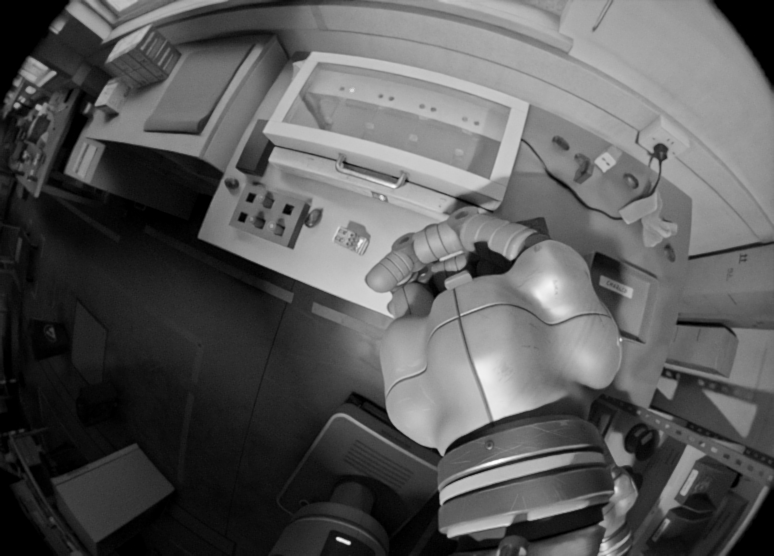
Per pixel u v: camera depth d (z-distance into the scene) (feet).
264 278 4.663
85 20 1.060
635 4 0.647
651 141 1.361
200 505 4.619
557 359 0.418
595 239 1.783
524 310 0.428
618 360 0.423
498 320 0.404
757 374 1.490
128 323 4.954
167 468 4.729
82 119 4.585
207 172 2.803
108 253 5.127
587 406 0.389
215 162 2.060
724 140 0.970
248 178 2.034
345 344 4.490
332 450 3.505
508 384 0.377
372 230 1.925
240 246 2.010
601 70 1.248
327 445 3.514
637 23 0.758
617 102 1.352
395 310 0.832
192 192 4.696
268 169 2.021
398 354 0.564
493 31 1.321
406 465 3.411
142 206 5.057
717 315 2.126
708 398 2.243
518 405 0.367
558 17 1.148
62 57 1.425
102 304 5.085
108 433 4.962
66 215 5.508
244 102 2.031
